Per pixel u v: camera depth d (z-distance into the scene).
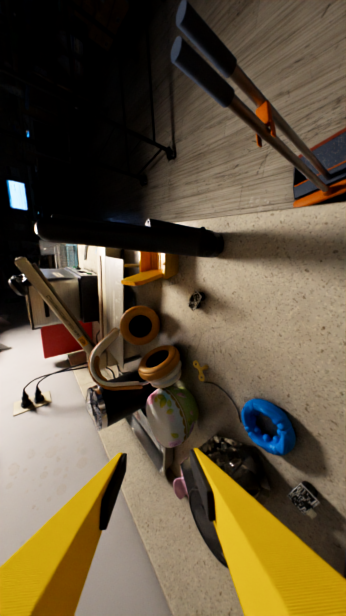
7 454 0.524
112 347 0.576
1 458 0.513
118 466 0.070
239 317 0.281
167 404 0.344
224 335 0.307
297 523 0.249
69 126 3.720
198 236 0.253
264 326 0.253
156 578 0.343
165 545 0.369
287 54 0.919
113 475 0.064
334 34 0.786
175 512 0.417
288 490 0.253
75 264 1.094
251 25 1.030
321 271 0.197
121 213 2.570
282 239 0.223
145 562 0.360
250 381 0.279
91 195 3.466
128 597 0.322
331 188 0.755
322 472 0.218
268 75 0.994
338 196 0.835
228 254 0.284
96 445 0.564
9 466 0.496
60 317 0.526
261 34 0.997
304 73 0.877
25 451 0.534
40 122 3.465
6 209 3.910
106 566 0.352
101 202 3.110
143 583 0.337
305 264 0.208
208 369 0.346
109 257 0.509
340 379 0.195
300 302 0.216
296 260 0.214
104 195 2.972
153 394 0.375
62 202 4.460
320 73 0.834
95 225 0.180
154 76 1.707
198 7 1.272
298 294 0.216
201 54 1.297
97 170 3.083
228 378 0.311
